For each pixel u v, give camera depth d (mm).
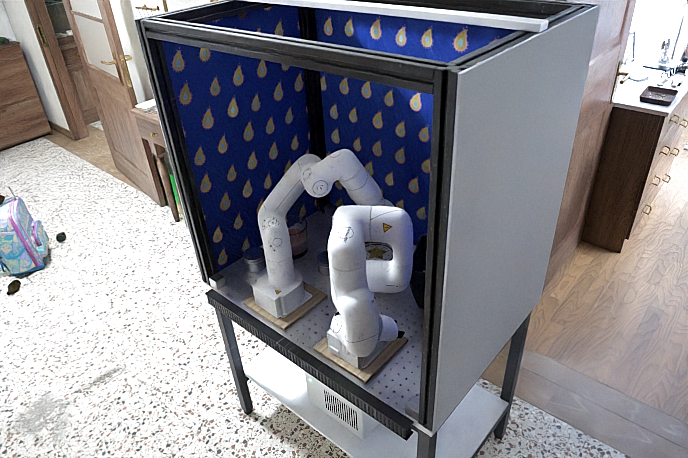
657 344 2242
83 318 2615
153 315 2607
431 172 824
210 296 1633
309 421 1761
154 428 2033
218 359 2330
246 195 1716
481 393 1816
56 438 2011
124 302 2706
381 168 1741
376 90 1599
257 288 1515
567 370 2157
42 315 2652
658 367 2135
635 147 2504
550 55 941
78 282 2876
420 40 1411
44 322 2606
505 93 841
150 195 3628
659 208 3173
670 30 4215
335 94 1728
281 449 1926
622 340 2277
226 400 2133
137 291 2779
